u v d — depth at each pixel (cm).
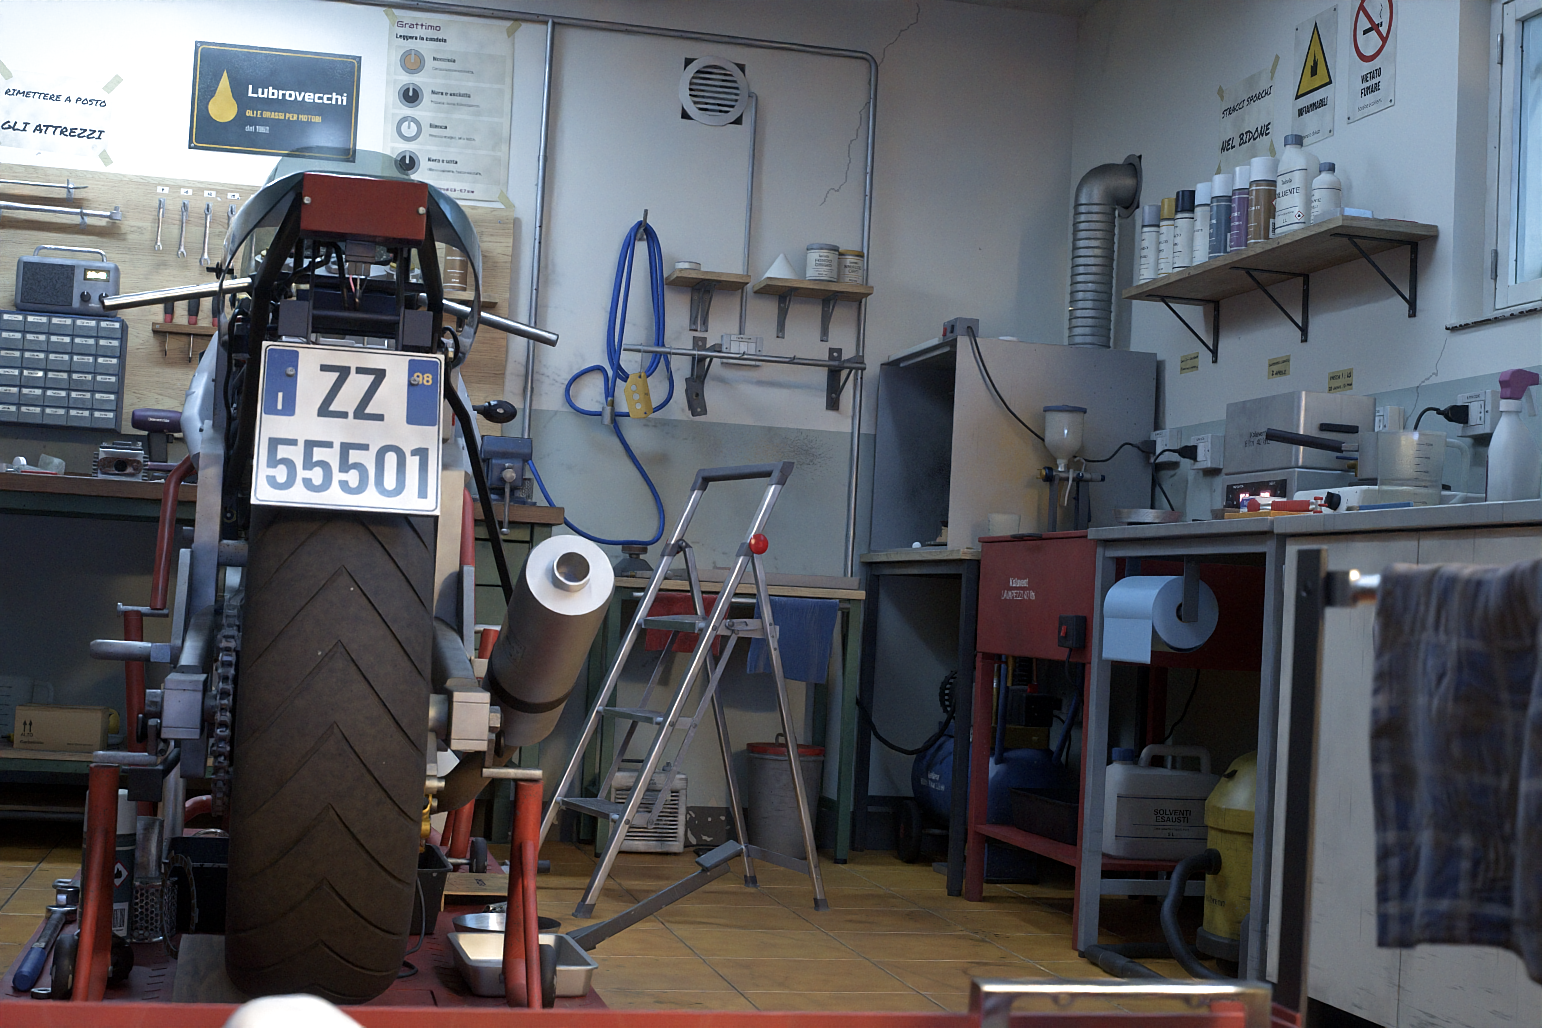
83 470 543.4
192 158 552.3
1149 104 555.7
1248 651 434.6
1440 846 86.3
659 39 582.9
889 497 589.7
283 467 193.8
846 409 592.1
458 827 333.0
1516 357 379.8
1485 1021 277.3
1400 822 90.3
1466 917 85.1
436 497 196.1
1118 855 435.3
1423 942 86.1
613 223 578.2
